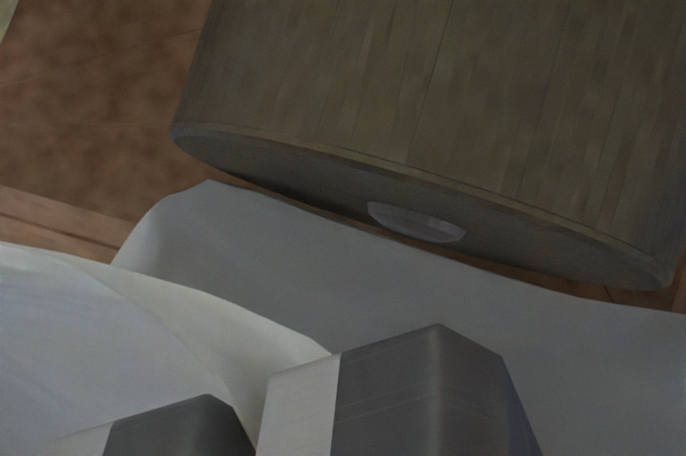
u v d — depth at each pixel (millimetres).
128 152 184
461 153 115
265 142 119
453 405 66
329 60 118
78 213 186
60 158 186
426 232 132
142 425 72
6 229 193
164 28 186
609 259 124
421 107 116
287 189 143
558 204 117
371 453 64
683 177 125
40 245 193
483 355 70
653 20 120
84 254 190
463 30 116
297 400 70
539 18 116
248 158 129
